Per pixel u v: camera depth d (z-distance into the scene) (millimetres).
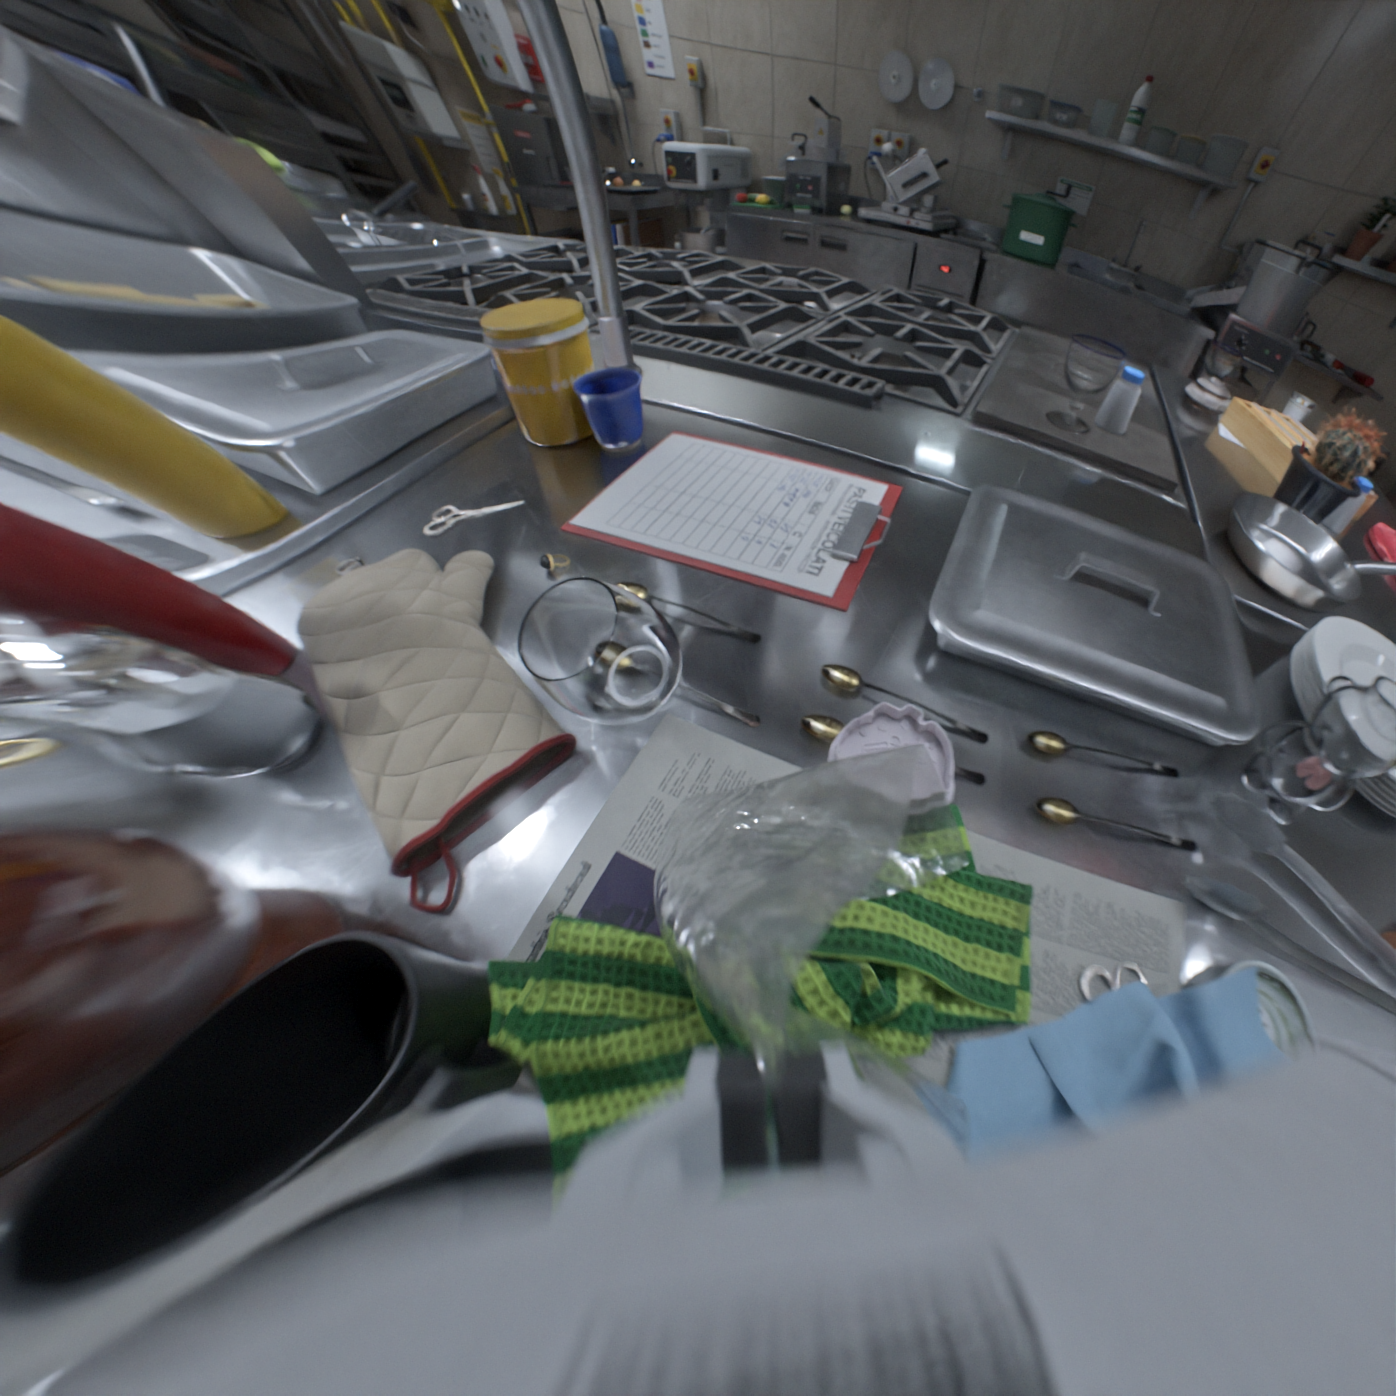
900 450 631
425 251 1188
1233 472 829
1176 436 878
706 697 361
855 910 266
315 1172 173
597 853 287
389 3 2336
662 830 304
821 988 228
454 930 240
